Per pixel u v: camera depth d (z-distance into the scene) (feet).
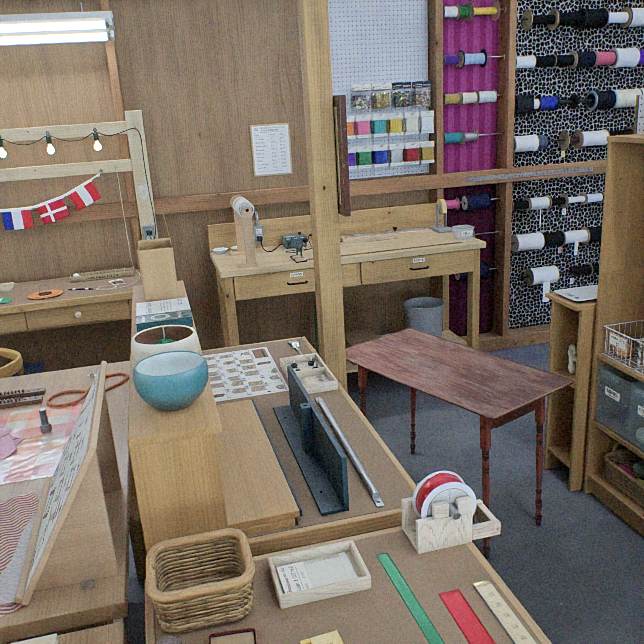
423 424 12.085
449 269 12.525
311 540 4.596
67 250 12.835
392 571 3.918
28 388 7.285
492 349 15.316
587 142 14.499
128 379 7.368
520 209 14.962
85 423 4.457
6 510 5.002
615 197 8.429
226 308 11.910
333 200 8.155
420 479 10.349
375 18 12.934
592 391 9.224
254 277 11.640
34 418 6.533
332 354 8.736
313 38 7.562
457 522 4.060
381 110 13.473
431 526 4.020
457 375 8.819
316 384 6.708
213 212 13.317
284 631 3.519
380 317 14.875
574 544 8.645
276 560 3.983
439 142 13.607
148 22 12.063
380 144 13.667
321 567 3.947
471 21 13.492
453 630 3.456
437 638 3.409
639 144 8.300
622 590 7.796
